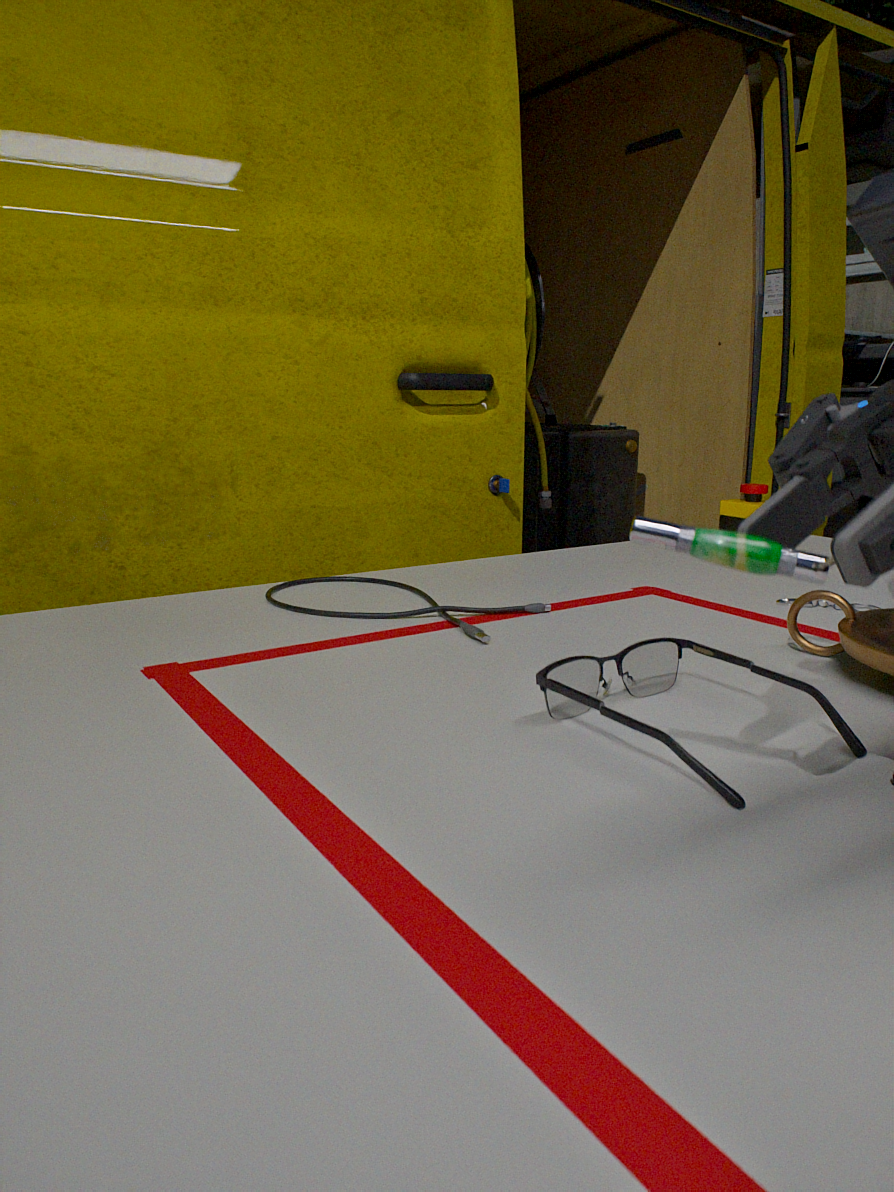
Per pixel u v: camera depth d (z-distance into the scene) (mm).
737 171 2003
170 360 1166
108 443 1143
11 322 1056
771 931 336
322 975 310
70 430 1115
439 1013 291
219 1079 262
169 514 1204
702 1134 242
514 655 698
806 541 1262
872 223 329
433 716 564
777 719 559
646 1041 278
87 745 514
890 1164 232
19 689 613
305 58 1226
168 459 1189
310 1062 269
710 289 2109
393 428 1369
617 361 2404
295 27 1214
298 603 872
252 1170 230
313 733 535
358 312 1307
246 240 1197
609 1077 263
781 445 384
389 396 1354
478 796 451
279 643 730
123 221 1109
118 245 1109
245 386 1228
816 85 1991
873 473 359
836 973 311
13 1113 248
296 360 1261
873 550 298
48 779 468
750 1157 234
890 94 2392
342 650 710
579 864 385
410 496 1409
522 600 888
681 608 856
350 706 582
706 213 2091
